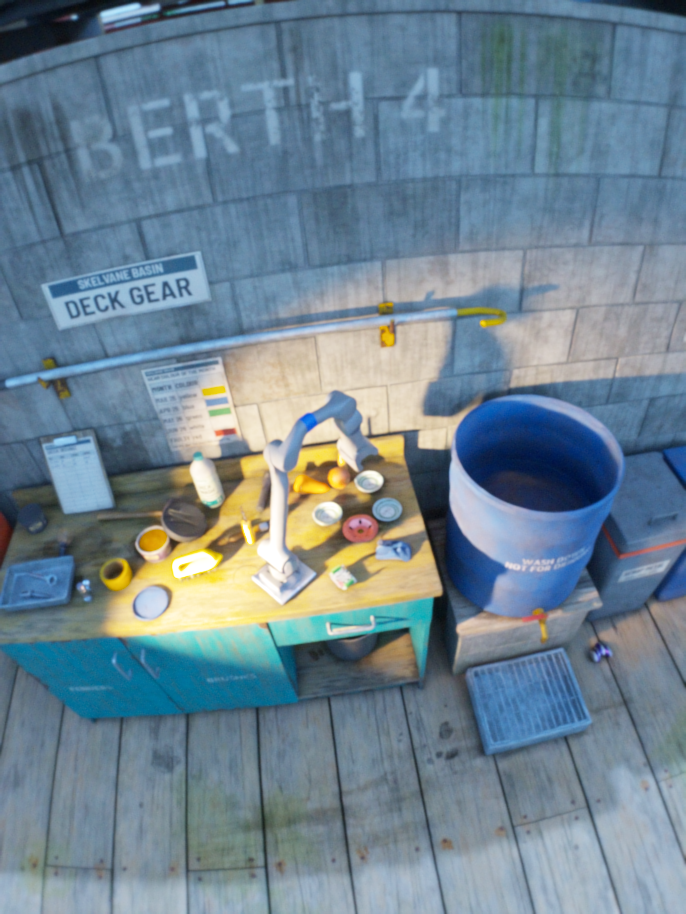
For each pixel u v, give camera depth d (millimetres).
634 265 1612
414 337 1721
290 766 1966
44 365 1585
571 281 1636
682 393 2049
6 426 1729
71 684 1794
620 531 1868
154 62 1070
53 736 2063
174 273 1461
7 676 2283
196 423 1838
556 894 1494
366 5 1034
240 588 1623
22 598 1621
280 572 1558
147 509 1895
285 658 1875
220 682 1865
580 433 1828
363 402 1877
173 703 1969
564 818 1700
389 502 1818
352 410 1457
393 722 2076
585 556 1721
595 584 2152
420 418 1959
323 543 1729
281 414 1867
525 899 1499
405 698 2151
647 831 1600
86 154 1192
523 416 1916
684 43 1112
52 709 2162
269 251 1464
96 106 1115
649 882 1456
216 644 1662
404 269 1553
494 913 1478
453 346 1768
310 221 1419
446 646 2282
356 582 1610
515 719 1933
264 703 2042
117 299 1485
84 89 1079
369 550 1695
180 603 1593
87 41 993
